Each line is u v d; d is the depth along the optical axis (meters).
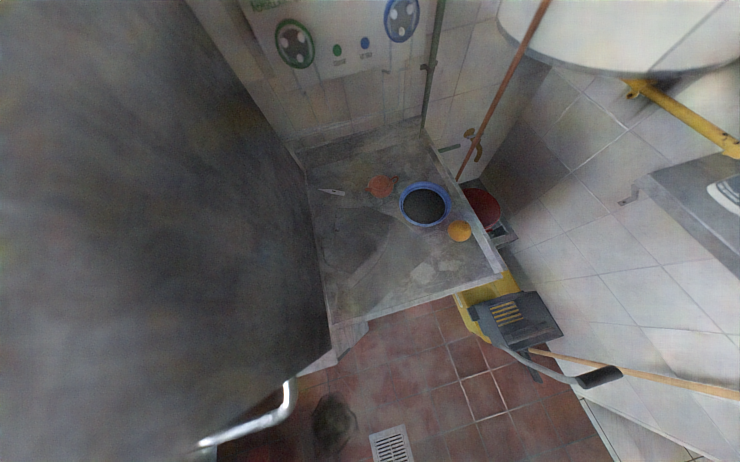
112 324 0.138
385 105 0.674
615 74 0.315
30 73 0.135
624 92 0.568
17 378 0.099
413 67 0.589
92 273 0.136
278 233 0.423
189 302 0.194
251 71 0.490
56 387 0.109
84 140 0.153
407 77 0.610
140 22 0.238
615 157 0.630
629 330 0.739
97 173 0.155
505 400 1.109
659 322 0.647
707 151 0.466
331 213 0.712
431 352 1.235
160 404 0.150
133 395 0.137
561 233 0.888
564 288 0.960
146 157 0.196
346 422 1.133
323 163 0.803
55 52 0.152
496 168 1.163
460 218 0.658
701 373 0.587
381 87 0.615
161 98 0.234
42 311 0.112
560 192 0.836
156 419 0.145
